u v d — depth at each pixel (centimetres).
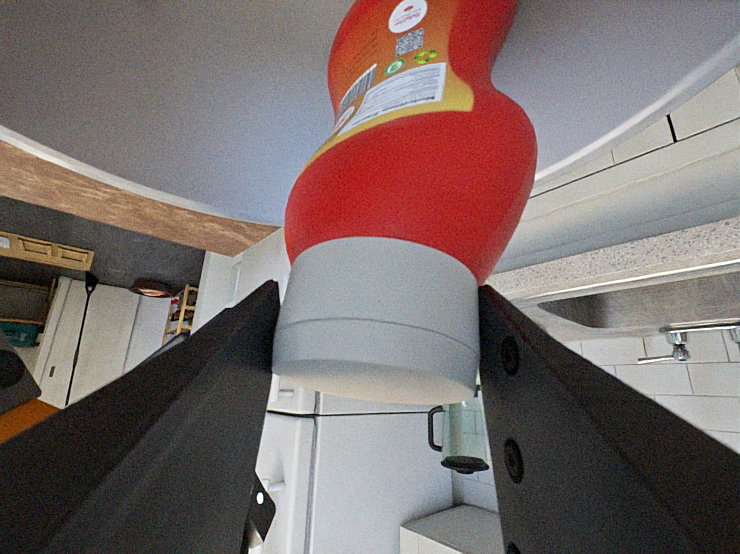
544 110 15.5
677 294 74.6
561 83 14.9
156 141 18.1
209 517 6.1
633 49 12.2
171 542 5.0
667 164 47.5
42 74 14.7
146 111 17.9
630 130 12.6
